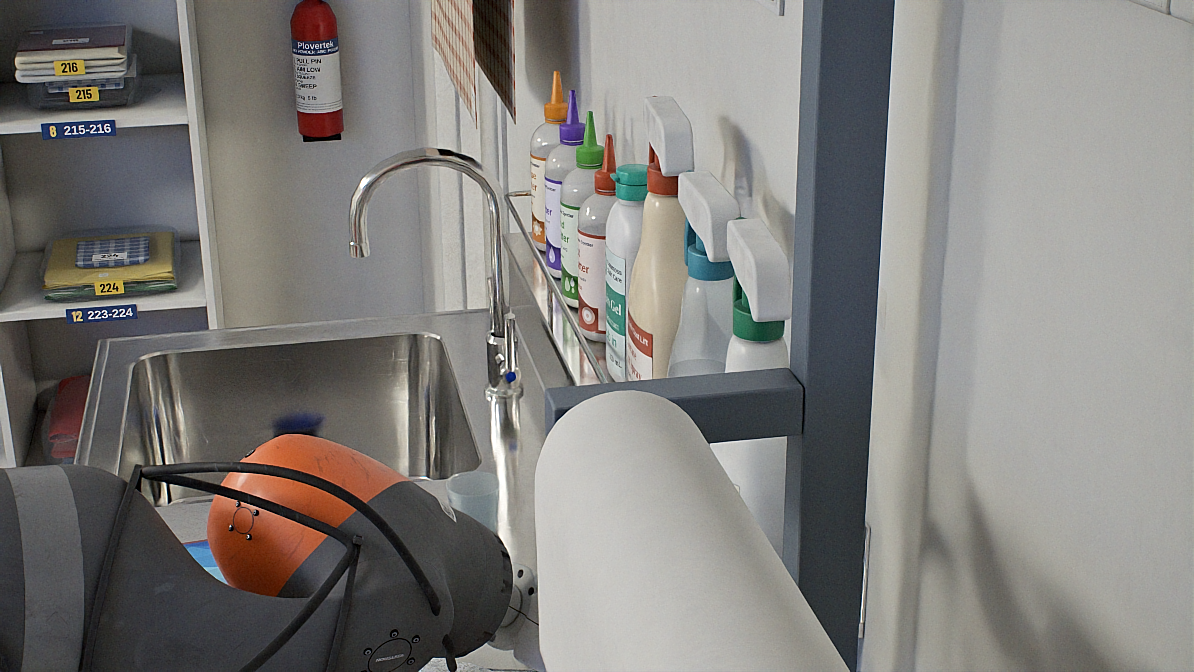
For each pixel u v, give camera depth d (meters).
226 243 4.129
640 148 1.629
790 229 1.175
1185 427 0.676
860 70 0.856
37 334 4.096
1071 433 0.776
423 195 4.033
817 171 0.871
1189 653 0.687
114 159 3.980
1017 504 0.840
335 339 2.435
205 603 0.987
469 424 2.153
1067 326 0.771
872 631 1.072
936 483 0.945
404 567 1.037
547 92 2.140
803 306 0.907
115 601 0.971
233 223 4.115
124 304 3.676
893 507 1.016
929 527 0.961
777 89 1.178
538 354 2.291
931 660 0.974
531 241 1.669
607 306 1.442
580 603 0.730
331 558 1.034
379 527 0.990
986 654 0.894
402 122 4.107
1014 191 0.814
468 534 1.131
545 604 0.841
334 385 2.456
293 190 4.115
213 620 0.988
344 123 4.080
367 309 4.264
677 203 1.262
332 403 2.464
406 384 2.477
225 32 3.945
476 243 3.588
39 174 3.958
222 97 3.999
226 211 4.101
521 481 1.995
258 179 4.088
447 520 1.115
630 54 1.639
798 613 0.647
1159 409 0.695
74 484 0.992
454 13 2.015
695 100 1.405
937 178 0.908
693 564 0.670
